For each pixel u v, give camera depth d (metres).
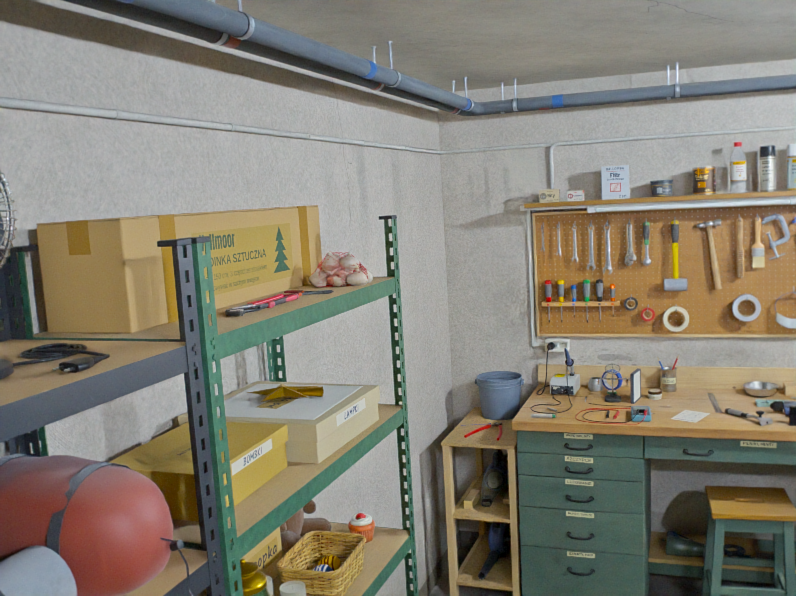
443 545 3.842
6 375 1.006
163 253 1.424
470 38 2.517
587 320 3.666
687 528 3.693
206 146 1.976
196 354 1.206
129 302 1.333
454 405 4.017
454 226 3.885
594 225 3.626
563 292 3.681
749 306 3.440
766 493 3.148
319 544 1.966
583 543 3.241
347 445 1.784
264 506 1.445
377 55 2.723
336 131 2.717
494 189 3.790
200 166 1.951
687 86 3.197
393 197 3.238
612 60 3.096
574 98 3.360
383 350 3.113
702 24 2.462
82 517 1.064
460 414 4.013
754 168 3.377
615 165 3.463
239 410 1.801
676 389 3.545
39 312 1.453
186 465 1.420
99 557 1.060
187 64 1.900
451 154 3.839
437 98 2.934
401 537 2.112
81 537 1.060
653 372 3.626
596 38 2.622
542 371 3.809
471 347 3.942
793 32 2.652
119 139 1.667
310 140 2.527
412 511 2.139
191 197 1.914
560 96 3.382
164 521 1.131
